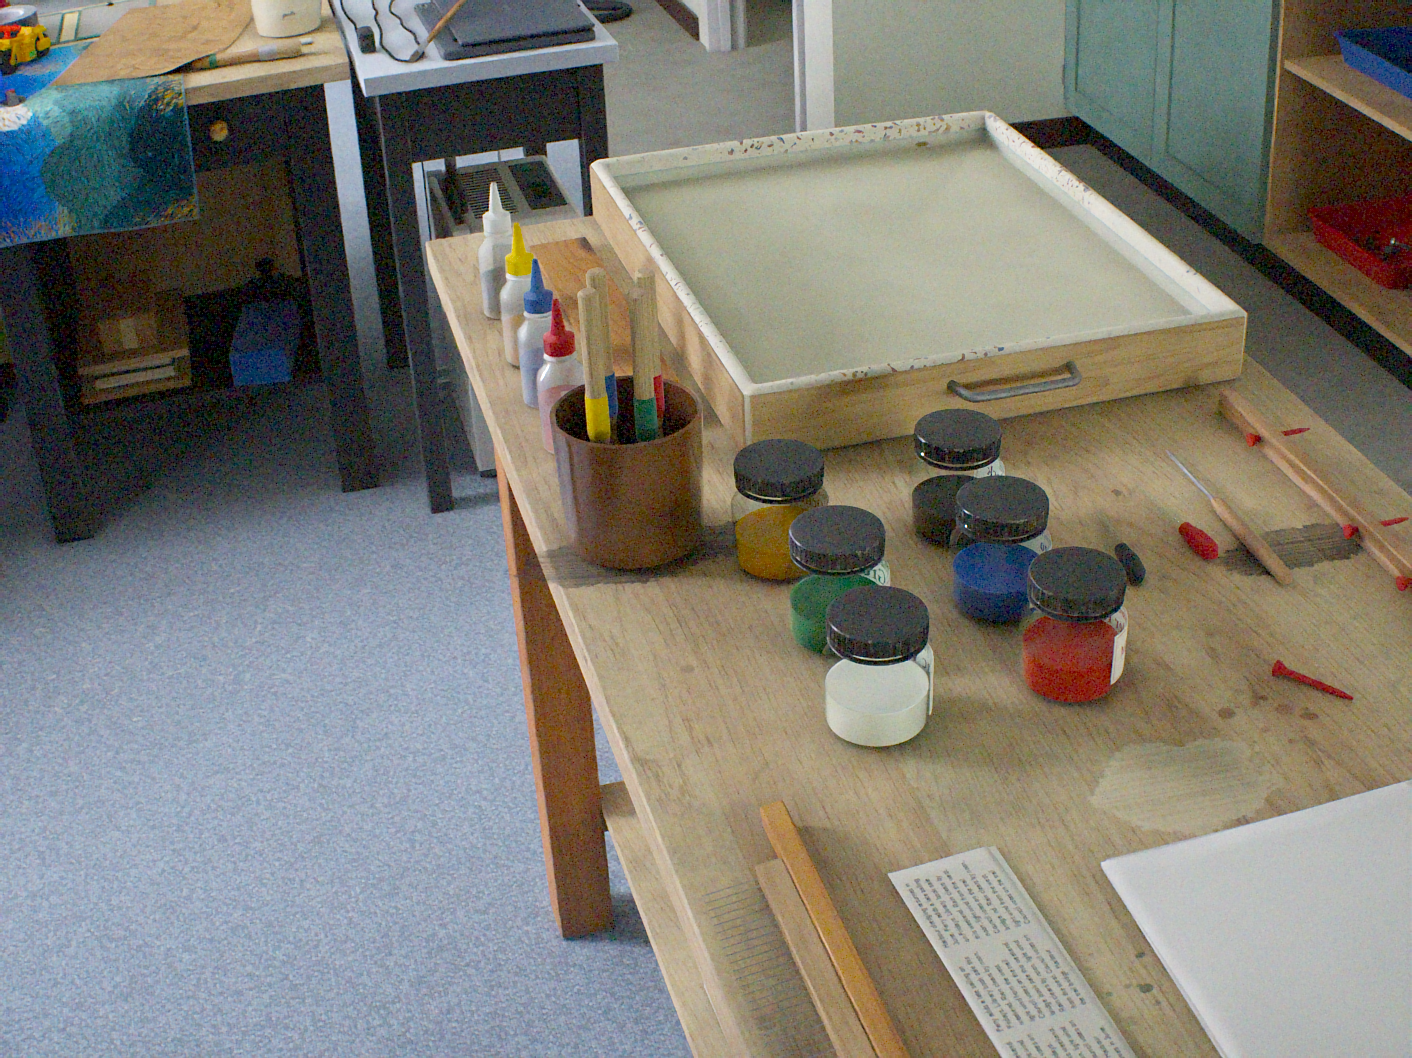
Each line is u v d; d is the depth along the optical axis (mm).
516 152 4473
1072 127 4336
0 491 3149
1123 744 1075
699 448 1248
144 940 2169
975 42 4170
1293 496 1306
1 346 3402
